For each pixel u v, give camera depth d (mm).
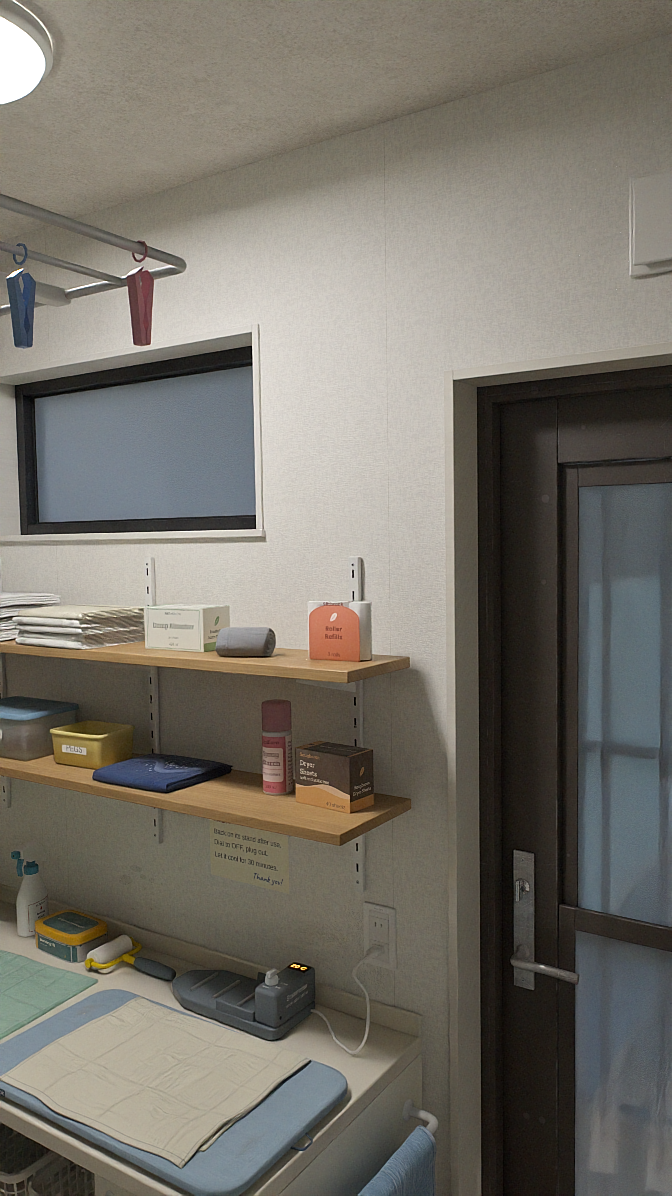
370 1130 1551
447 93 1522
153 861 2071
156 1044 1627
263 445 1821
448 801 1627
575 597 1629
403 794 1692
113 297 2027
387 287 1642
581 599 1627
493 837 1689
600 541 1602
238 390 2010
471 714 1662
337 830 1489
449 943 1644
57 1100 1470
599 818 1635
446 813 1644
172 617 1791
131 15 1281
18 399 2376
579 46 1382
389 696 1695
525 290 1499
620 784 1610
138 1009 1742
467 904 1667
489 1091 1729
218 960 1960
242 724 1898
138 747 2075
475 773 1682
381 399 1664
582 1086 1671
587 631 1625
